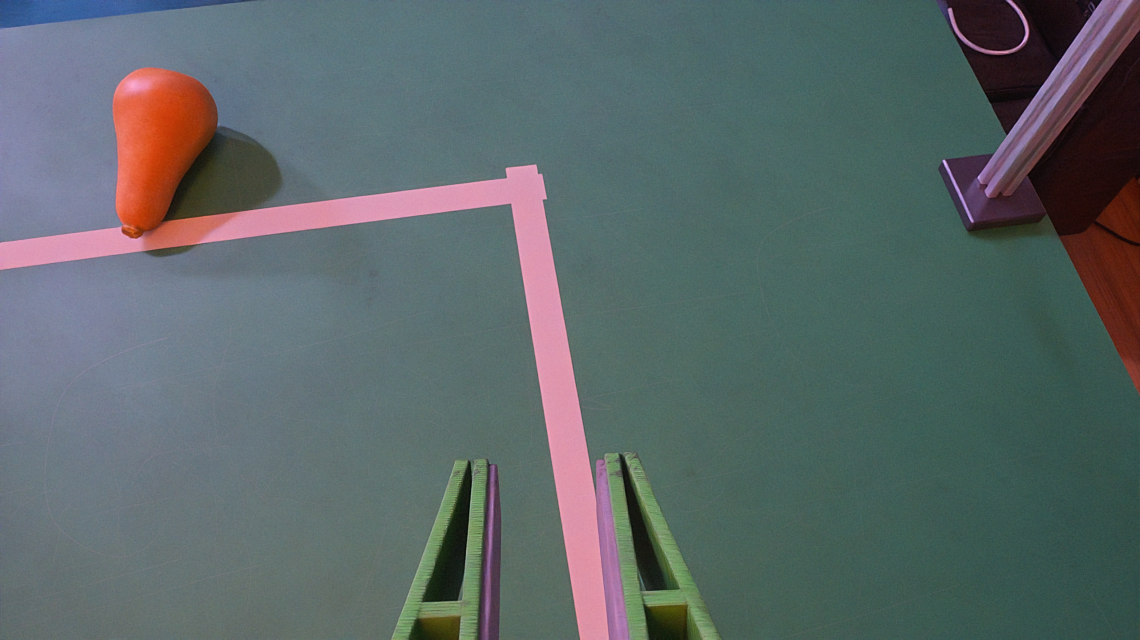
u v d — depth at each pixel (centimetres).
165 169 59.3
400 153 64.7
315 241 60.8
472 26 71.1
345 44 69.7
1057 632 49.8
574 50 70.2
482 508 9.6
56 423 53.8
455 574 9.8
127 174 58.4
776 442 54.8
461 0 72.5
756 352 57.8
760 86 69.0
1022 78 120.9
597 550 51.2
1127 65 114.2
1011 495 53.6
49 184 62.4
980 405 56.5
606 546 9.2
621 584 8.6
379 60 69.0
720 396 56.2
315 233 61.1
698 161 65.2
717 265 60.9
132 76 59.1
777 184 64.4
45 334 56.7
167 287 58.7
